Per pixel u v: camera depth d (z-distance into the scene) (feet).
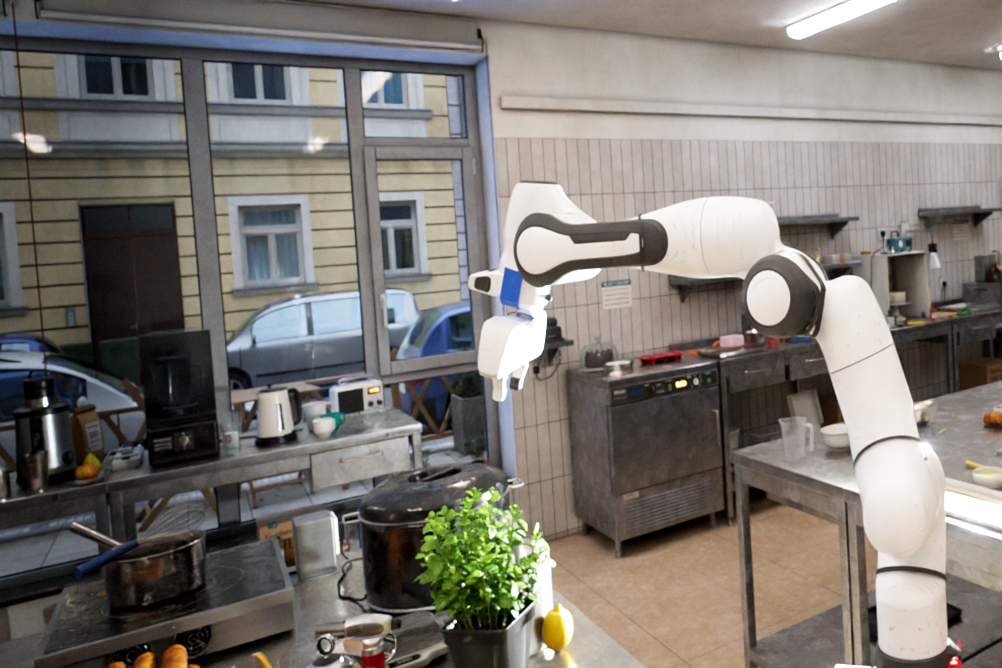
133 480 11.554
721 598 13.909
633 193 18.431
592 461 16.566
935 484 4.082
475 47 16.196
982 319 22.342
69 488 11.182
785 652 10.399
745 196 20.278
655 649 12.326
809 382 21.529
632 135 18.418
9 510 10.781
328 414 13.815
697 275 4.357
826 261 21.308
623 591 14.488
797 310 3.982
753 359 17.695
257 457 12.446
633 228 4.186
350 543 14.558
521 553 5.480
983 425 10.894
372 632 4.992
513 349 4.601
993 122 25.860
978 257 24.471
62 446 11.660
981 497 7.982
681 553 16.058
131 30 13.156
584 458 16.906
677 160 19.112
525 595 5.511
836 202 22.076
